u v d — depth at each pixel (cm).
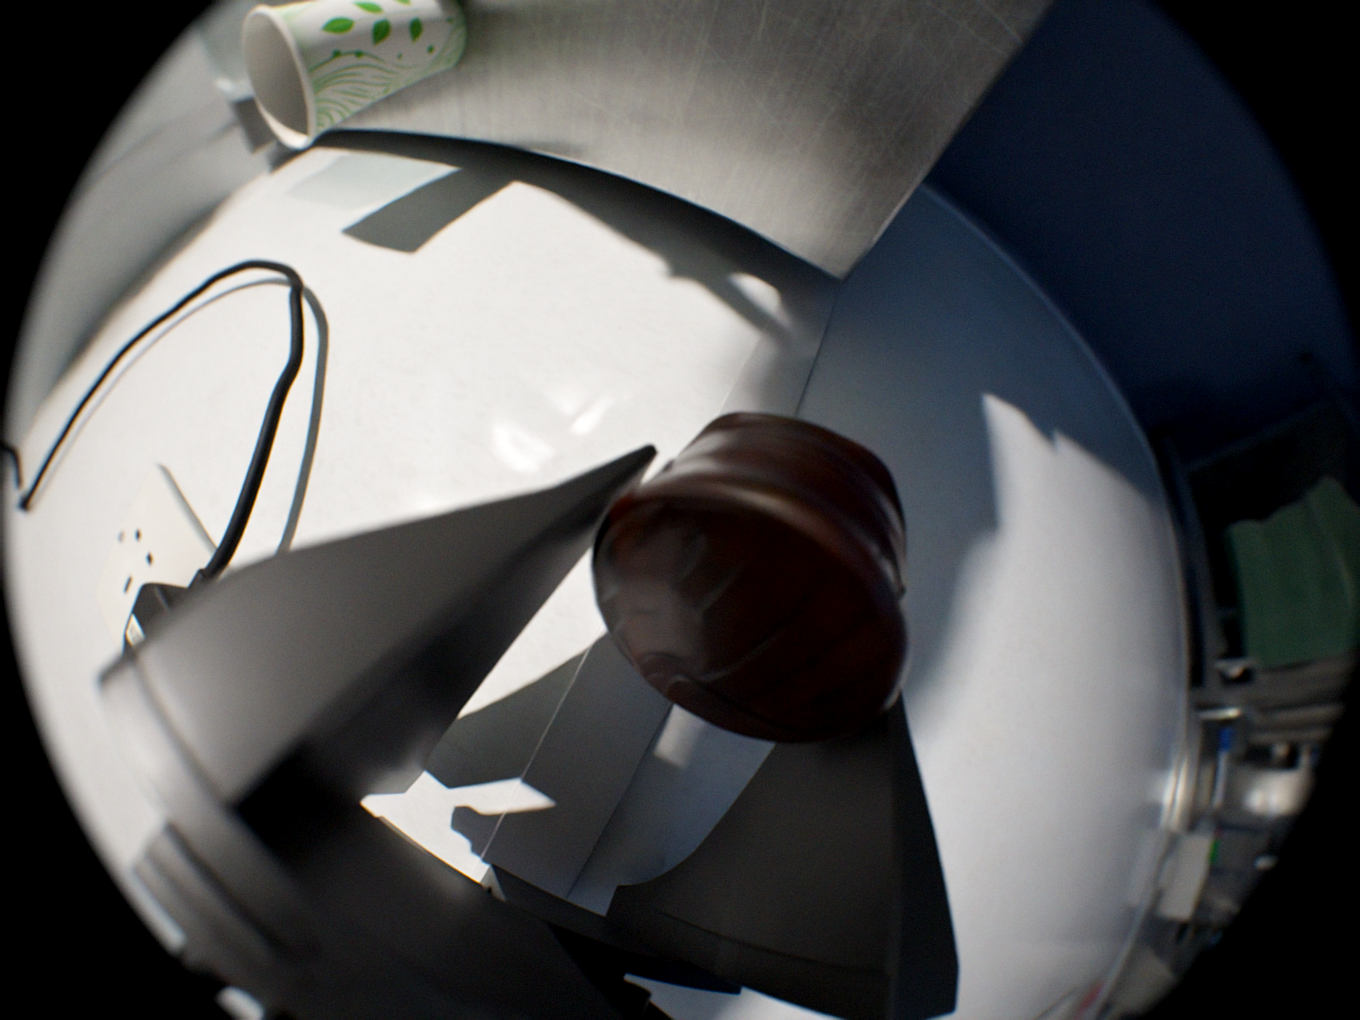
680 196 16.2
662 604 6.0
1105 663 19.6
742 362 17.1
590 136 14.0
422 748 5.0
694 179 15.0
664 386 15.4
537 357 14.3
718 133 12.3
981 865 11.1
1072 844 12.6
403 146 18.2
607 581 6.6
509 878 5.8
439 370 12.9
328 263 12.9
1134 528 31.9
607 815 9.3
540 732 9.9
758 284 19.8
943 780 12.5
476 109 13.0
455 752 8.9
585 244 17.5
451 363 13.2
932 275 29.8
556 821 8.8
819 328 19.5
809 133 10.9
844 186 12.4
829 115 9.8
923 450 18.8
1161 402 53.4
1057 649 17.7
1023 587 18.2
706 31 7.9
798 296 20.1
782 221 15.4
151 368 7.1
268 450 8.0
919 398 20.5
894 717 5.3
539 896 5.5
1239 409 32.5
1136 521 33.2
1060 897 10.6
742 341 17.6
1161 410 54.8
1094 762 15.8
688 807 10.1
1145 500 39.9
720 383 16.3
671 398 15.3
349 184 15.3
